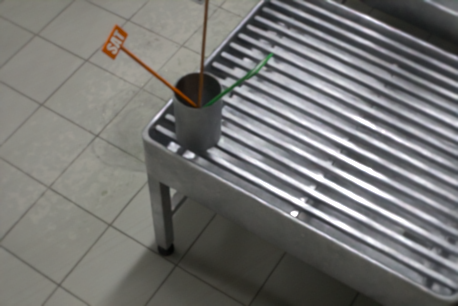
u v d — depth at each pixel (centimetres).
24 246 182.2
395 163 155.1
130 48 222.1
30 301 173.5
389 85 156.6
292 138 147.7
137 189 192.7
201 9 232.3
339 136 159.1
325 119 149.2
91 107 208.5
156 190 158.3
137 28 227.0
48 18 229.6
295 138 147.2
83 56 220.0
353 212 136.4
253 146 145.0
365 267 131.0
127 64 218.2
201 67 137.6
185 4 233.5
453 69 157.9
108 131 203.6
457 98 153.0
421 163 143.1
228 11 232.2
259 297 175.3
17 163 196.9
